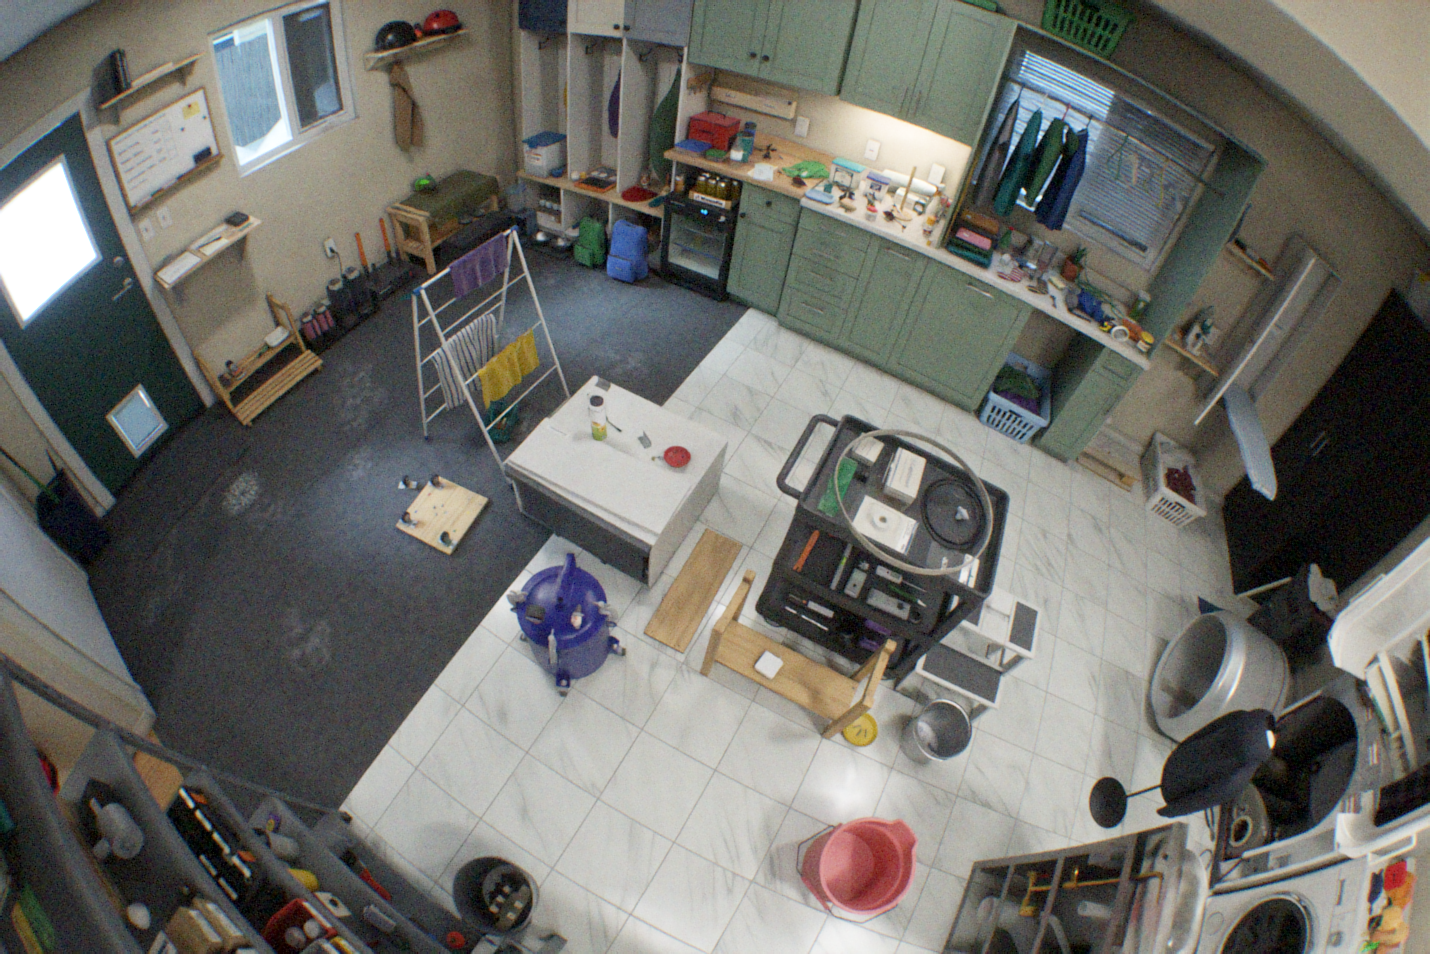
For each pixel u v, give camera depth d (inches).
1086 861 49.82
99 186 51.95
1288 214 68.75
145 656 63.58
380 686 72.77
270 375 108.66
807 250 116.47
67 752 38.29
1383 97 4.31
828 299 122.43
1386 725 38.12
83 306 59.13
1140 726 80.31
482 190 136.95
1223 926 47.33
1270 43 8.08
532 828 64.42
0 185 29.25
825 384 126.08
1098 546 106.33
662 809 68.75
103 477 75.38
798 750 76.11
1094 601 97.28
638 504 81.69
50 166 38.80
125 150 53.58
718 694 80.41
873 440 70.96
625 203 134.79
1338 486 70.97
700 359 126.14
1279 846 47.19
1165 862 33.67
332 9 80.04
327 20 80.99
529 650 80.75
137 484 83.88
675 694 79.65
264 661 70.34
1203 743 53.49
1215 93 64.51
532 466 83.54
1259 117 61.08
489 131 145.55
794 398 121.86
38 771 10.99
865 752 76.60
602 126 140.81
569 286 138.82
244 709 64.56
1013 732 79.61
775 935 58.65
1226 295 89.27
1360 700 45.85
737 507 102.17
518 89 142.79
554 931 55.78
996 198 95.55
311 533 86.35
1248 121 63.34
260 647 71.56
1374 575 69.06
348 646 75.49
